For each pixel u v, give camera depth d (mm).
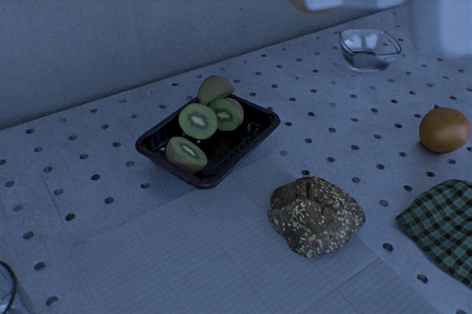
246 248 481
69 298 429
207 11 762
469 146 633
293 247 473
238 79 755
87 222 502
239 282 448
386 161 602
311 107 697
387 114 689
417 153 617
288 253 478
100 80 719
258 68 786
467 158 613
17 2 572
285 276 456
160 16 713
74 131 630
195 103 605
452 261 473
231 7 788
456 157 613
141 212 517
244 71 777
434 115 592
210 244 484
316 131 649
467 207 511
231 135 634
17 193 534
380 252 484
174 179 561
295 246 471
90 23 649
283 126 655
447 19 141
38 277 446
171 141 543
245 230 501
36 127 634
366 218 521
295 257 474
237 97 645
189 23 755
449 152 601
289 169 583
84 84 706
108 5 649
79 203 524
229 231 499
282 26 897
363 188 560
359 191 555
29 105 672
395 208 535
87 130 633
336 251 482
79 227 497
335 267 466
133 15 683
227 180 562
